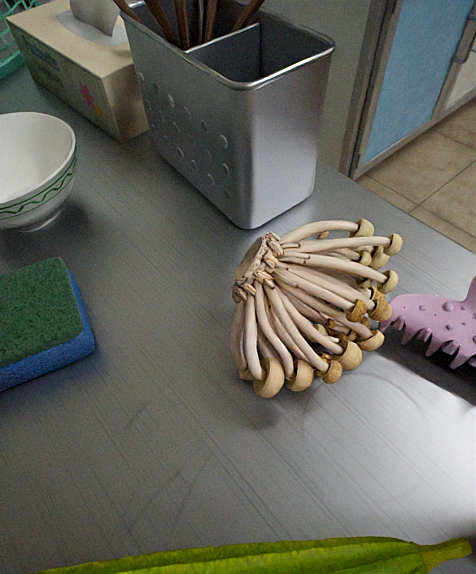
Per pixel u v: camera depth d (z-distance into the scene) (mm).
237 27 281
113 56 362
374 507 198
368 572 155
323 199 330
